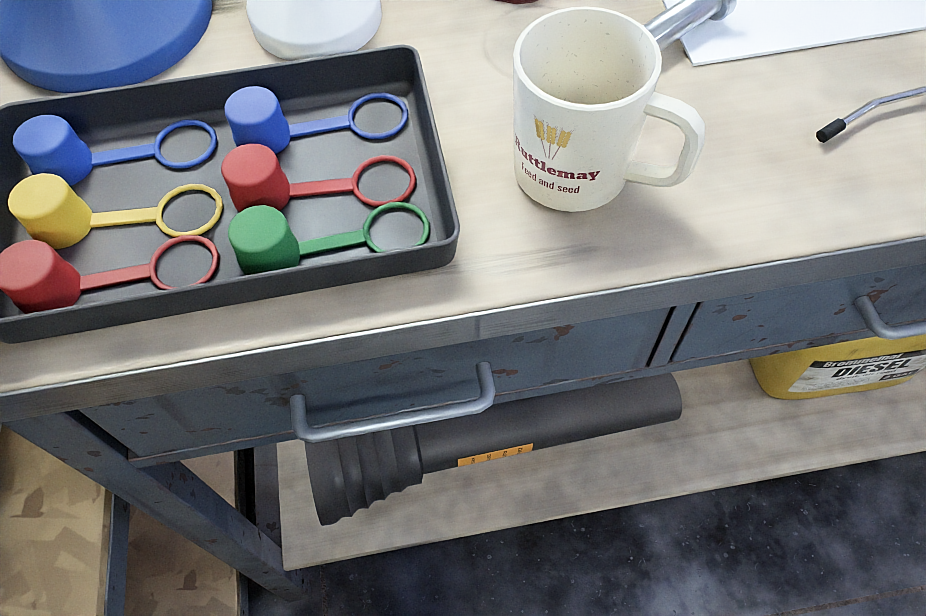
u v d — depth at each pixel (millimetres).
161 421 541
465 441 1034
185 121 512
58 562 707
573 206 468
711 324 569
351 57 505
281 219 434
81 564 705
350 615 1199
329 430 529
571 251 461
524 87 404
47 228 450
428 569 1231
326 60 503
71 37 519
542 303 444
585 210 472
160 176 495
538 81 462
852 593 1200
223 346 434
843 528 1250
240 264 446
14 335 422
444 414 534
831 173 486
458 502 1087
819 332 621
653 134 507
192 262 460
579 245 463
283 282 428
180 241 464
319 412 579
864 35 544
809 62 537
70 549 712
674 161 495
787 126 508
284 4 534
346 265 424
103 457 577
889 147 496
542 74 460
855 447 1115
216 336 437
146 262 461
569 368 593
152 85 494
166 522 742
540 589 1212
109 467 597
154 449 582
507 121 516
